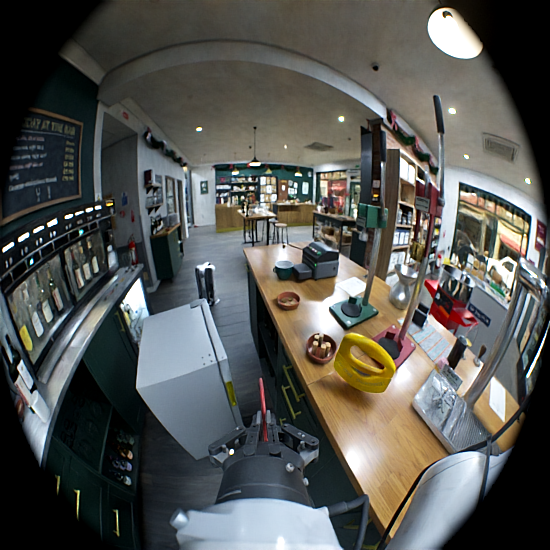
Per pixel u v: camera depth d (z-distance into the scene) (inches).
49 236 10.14
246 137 175.43
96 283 31.76
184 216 234.92
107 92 22.14
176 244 133.27
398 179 70.87
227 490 2.41
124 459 18.29
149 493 15.78
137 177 78.75
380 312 28.47
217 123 123.58
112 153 63.19
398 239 86.31
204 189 316.76
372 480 7.18
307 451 4.88
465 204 79.61
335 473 13.11
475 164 46.48
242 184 334.48
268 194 366.01
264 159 321.74
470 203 74.02
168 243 110.65
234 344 73.06
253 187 343.91
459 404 7.46
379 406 13.58
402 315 26.78
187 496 20.16
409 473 5.87
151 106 62.70
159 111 72.94
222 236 247.06
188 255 176.86
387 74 38.37
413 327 23.09
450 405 8.06
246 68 45.80
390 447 9.19
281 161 343.69
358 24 19.34
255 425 6.66
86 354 17.27
